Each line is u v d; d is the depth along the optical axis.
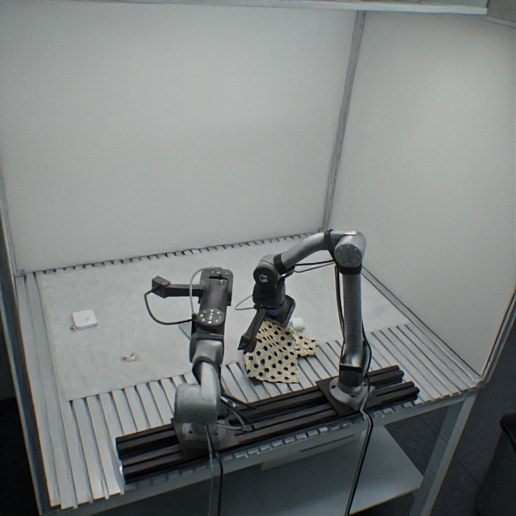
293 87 2.034
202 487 1.914
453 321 1.782
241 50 1.886
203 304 1.304
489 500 2.093
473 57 1.557
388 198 2.001
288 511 1.862
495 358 1.631
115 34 1.703
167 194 2.051
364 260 2.199
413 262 1.924
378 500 1.927
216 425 1.283
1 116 1.693
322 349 1.757
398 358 1.748
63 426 1.414
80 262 2.051
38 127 1.751
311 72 2.032
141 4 1.689
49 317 1.780
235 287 2.011
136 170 1.955
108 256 2.085
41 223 1.915
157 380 1.596
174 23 1.755
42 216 1.904
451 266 1.755
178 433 1.366
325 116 2.151
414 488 1.981
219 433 1.348
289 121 2.099
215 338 1.177
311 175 2.268
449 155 1.695
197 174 2.058
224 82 1.920
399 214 1.957
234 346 1.732
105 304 1.862
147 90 1.828
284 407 1.488
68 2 1.609
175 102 1.887
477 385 1.682
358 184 2.162
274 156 2.152
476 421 2.601
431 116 1.742
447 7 1.438
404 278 1.982
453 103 1.650
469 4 2.246
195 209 2.131
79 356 1.637
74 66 1.703
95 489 1.268
